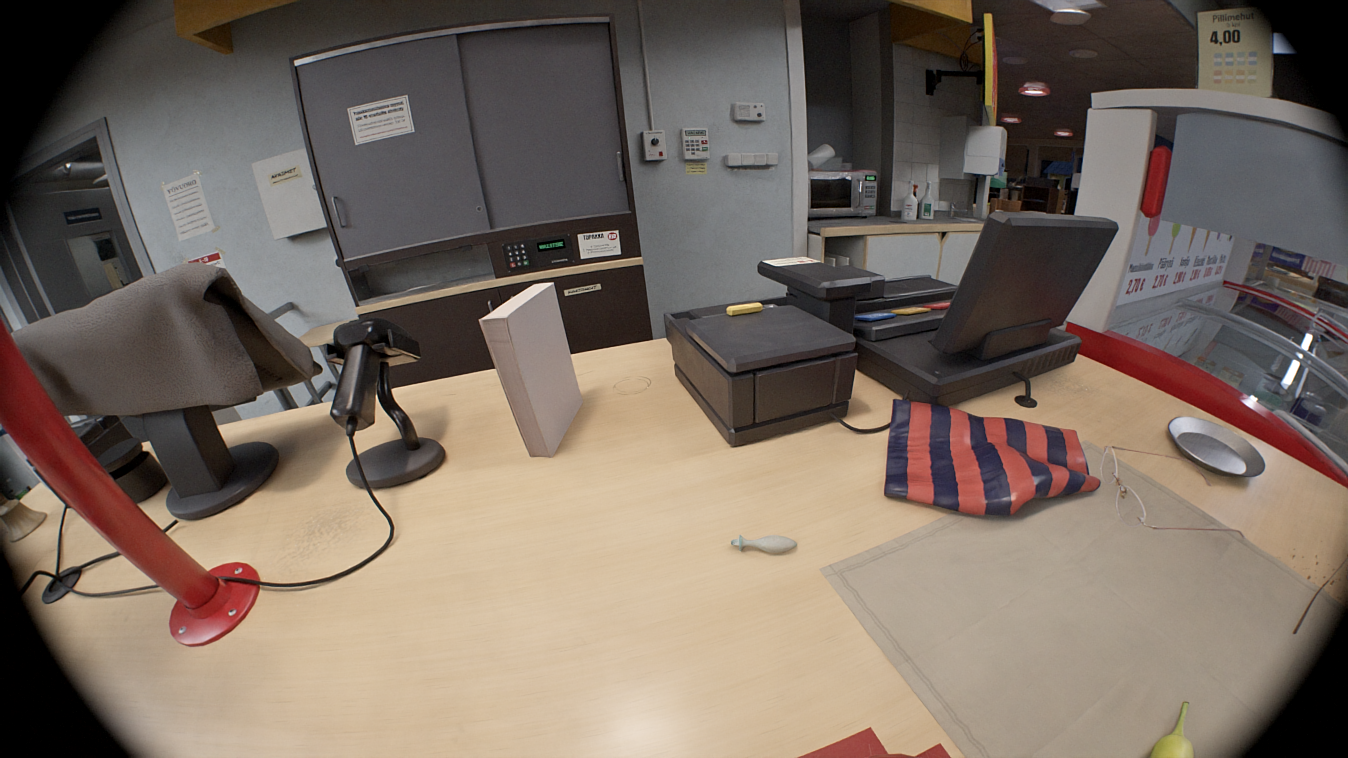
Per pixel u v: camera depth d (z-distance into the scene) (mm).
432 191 1259
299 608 254
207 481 353
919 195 2587
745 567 307
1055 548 272
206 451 355
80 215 1173
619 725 195
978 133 2157
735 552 322
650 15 1393
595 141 1362
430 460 429
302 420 555
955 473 358
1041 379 528
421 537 342
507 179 1338
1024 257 384
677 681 222
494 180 1325
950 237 2301
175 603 224
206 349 288
